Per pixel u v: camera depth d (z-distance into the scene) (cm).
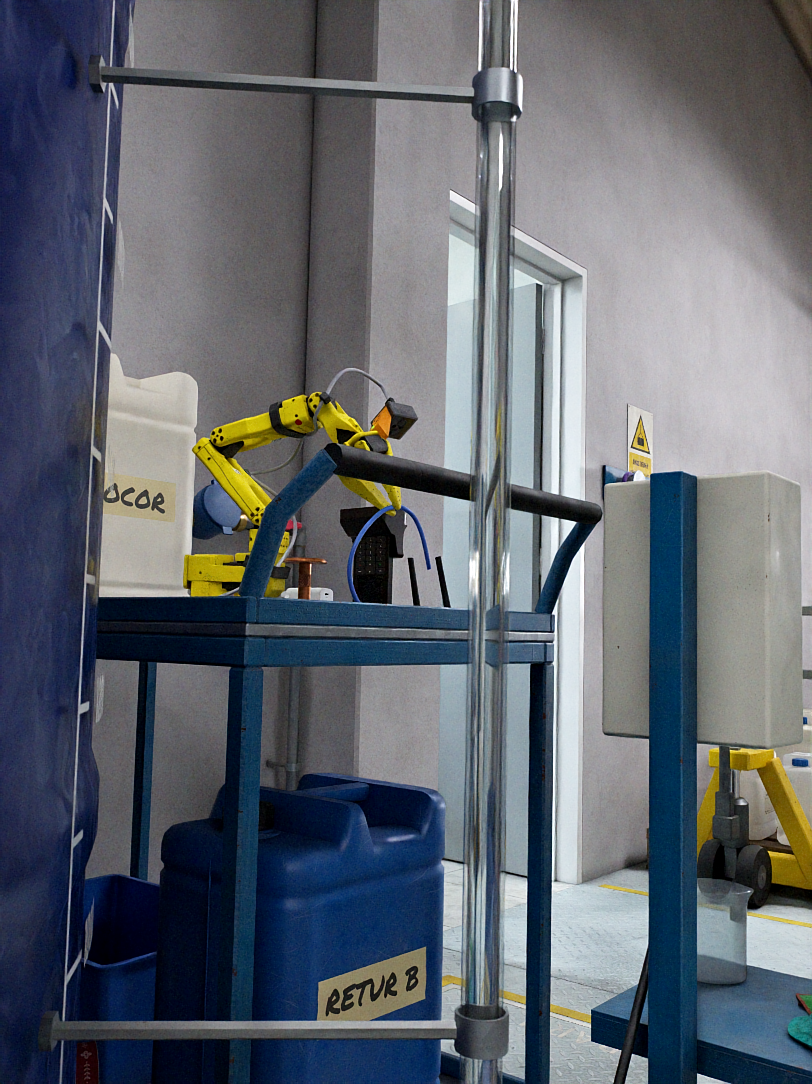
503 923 283.5
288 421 124.5
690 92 423.1
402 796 128.2
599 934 275.1
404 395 237.6
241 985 90.7
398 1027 44.7
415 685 237.0
